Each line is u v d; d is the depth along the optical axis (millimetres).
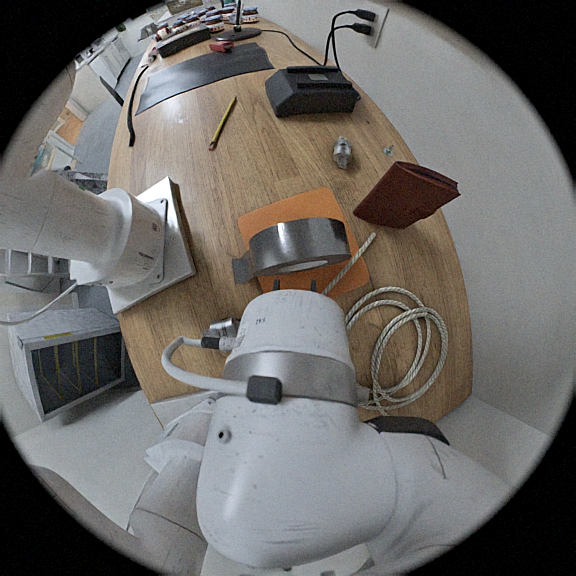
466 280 265
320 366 80
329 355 86
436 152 221
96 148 1232
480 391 236
